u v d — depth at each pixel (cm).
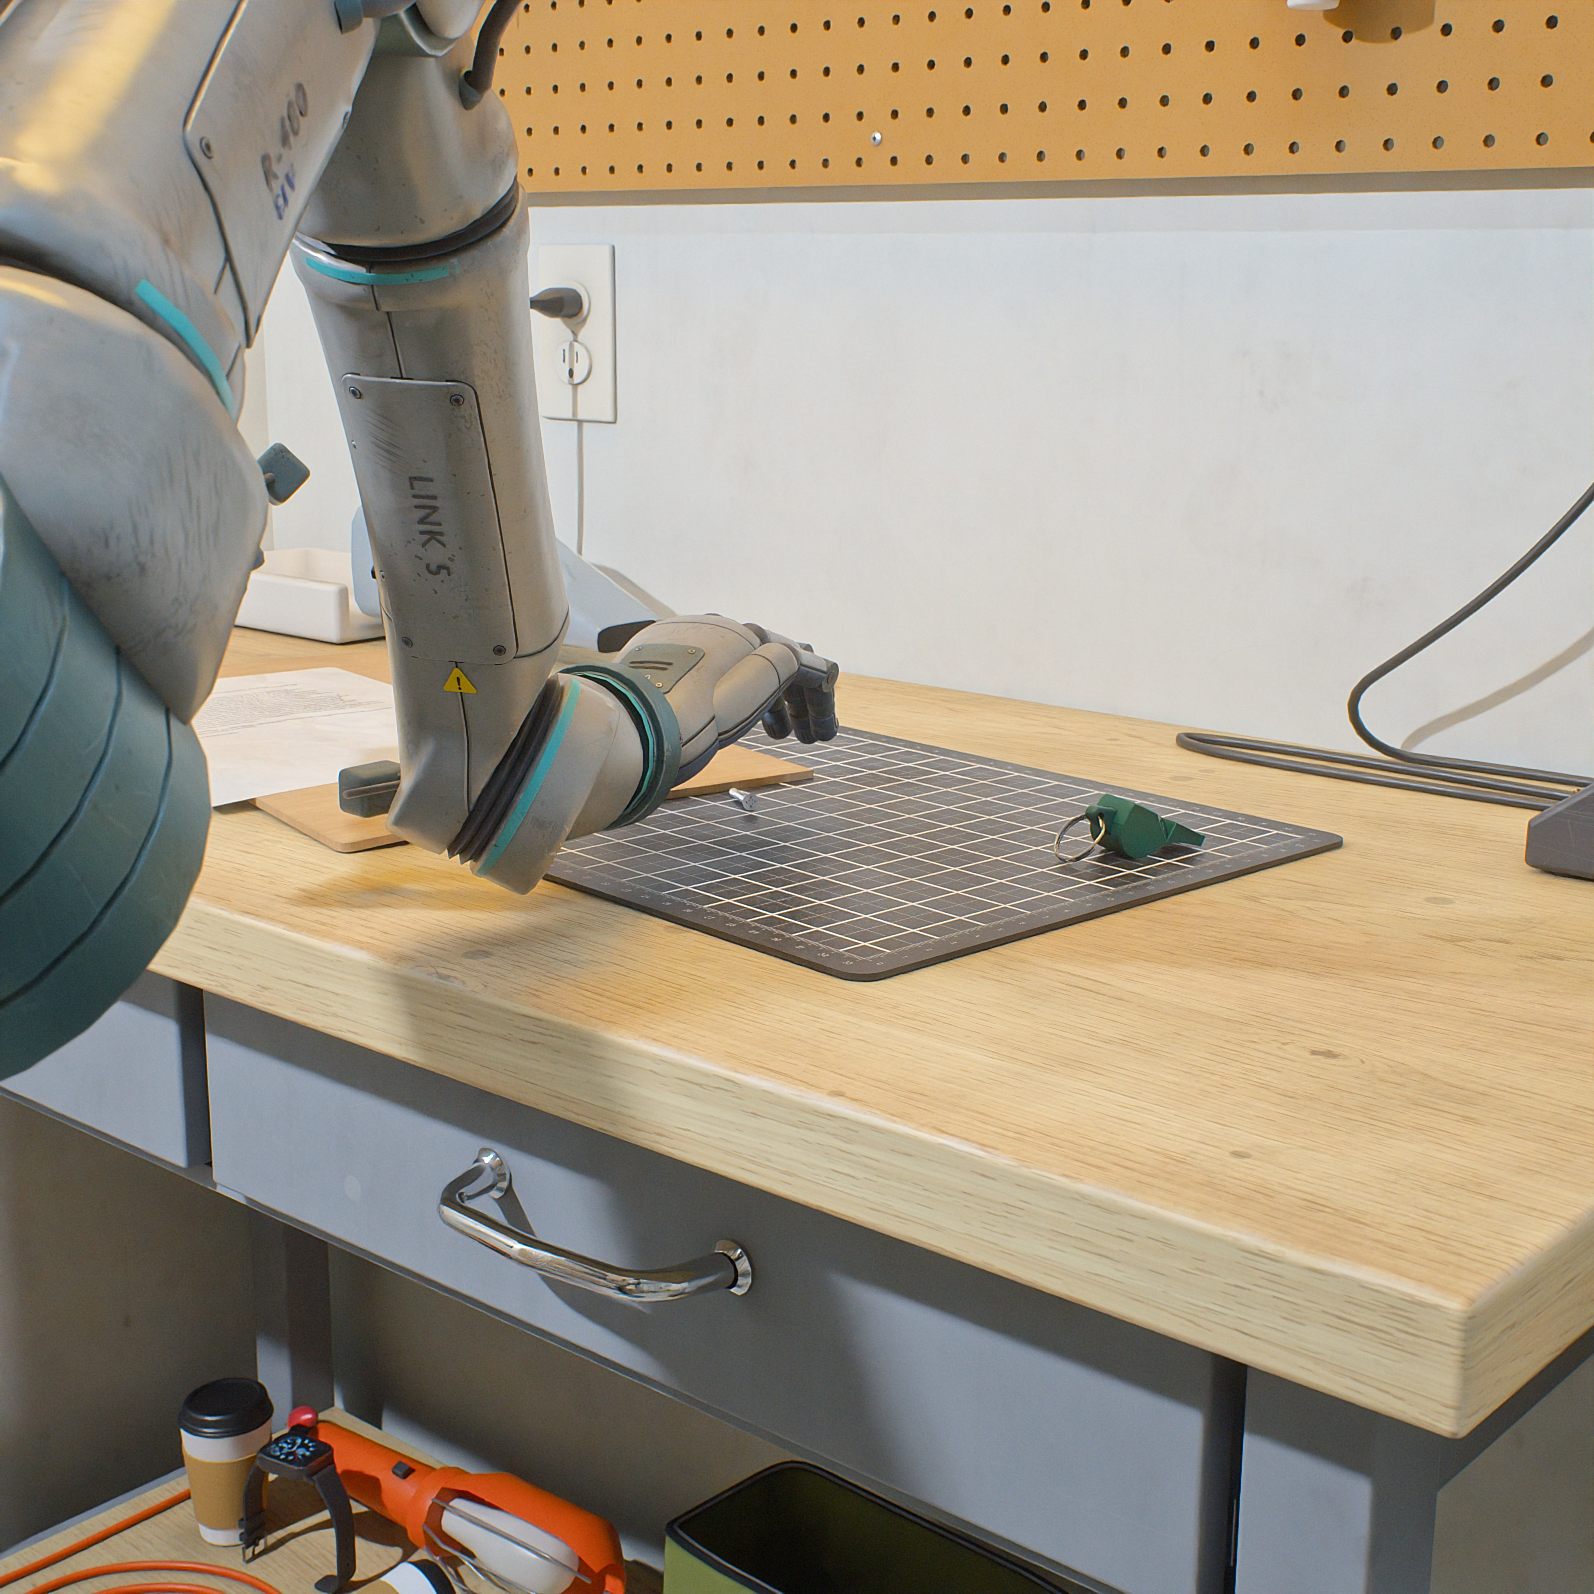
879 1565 141.2
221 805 104.0
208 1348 184.1
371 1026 82.3
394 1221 92.9
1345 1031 74.2
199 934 88.7
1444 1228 59.0
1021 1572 132.6
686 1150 72.2
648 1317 83.4
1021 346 127.2
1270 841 97.4
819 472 138.6
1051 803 104.0
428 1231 91.5
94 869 37.6
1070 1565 71.9
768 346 139.6
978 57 123.2
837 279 135.1
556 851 78.7
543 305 146.8
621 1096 73.9
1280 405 117.3
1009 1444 72.7
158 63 44.1
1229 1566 71.5
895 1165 66.3
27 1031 38.3
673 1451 163.4
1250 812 103.9
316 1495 168.4
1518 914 87.8
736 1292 79.5
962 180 125.2
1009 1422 72.6
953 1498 74.8
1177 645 123.8
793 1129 68.9
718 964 80.8
